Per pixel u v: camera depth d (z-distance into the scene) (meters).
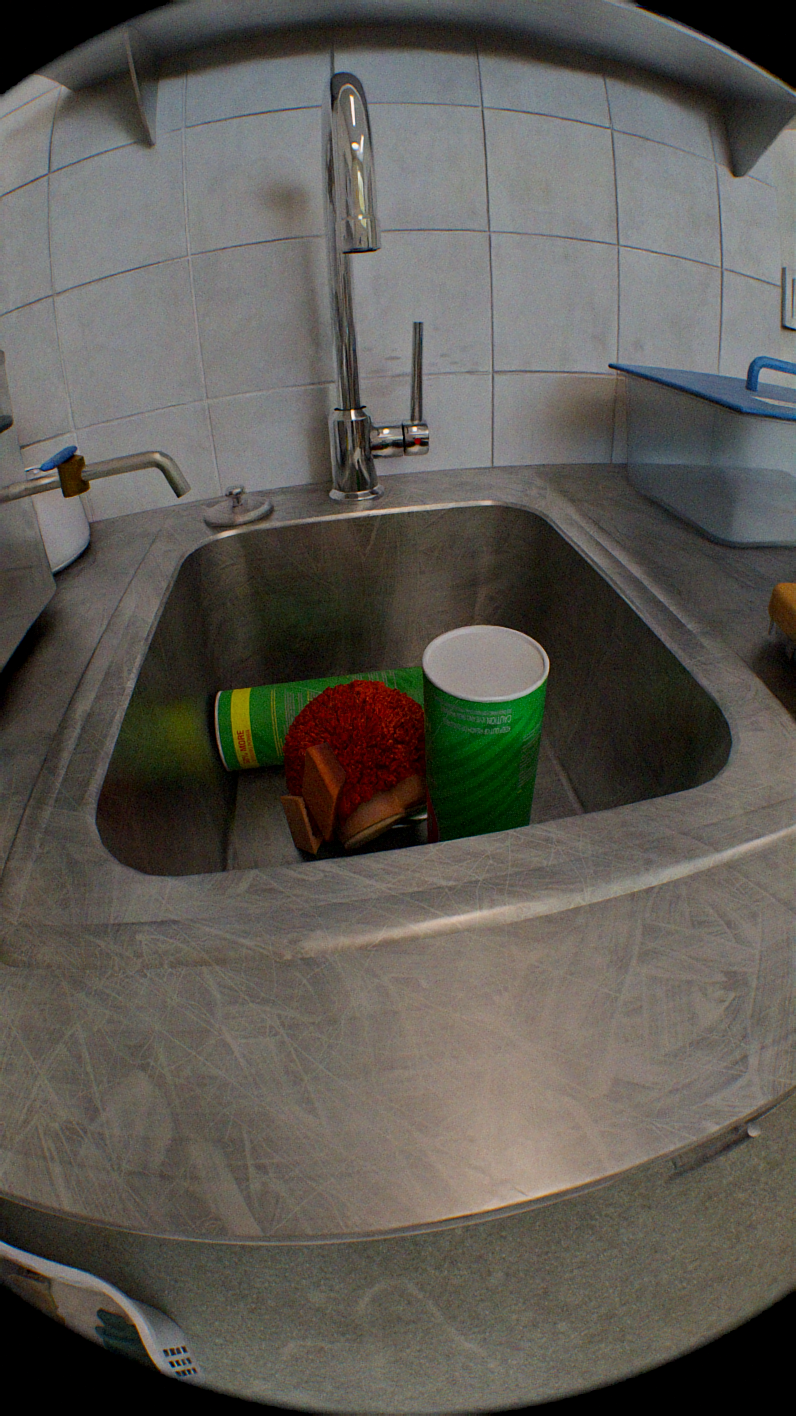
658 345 0.555
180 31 0.220
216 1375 0.349
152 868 0.286
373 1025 0.160
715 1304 0.410
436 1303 0.554
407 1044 0.154
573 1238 0.631
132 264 0.432
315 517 0.498
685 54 0.238
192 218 0.418
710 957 0.166
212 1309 0.513
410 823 0.446
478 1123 0.133
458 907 0.189
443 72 0.353
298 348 0.516
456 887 0.196
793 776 0.223
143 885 0.200
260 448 0.567
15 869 0.201
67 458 0.310
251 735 0.459
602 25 0.233
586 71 0.348
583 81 0.358
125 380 0.498
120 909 0.191
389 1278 0.600
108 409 0.510
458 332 0.530
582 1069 0.143
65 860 0.208
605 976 0.167
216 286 0.465
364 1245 0.653
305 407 0.551
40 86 0.233
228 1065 0.148
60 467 0.314
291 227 0.444
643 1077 0.137
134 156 0.360
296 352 0.518
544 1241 0.635
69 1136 0.121
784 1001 0.146
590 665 0.420
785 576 0.388
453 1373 0.412
